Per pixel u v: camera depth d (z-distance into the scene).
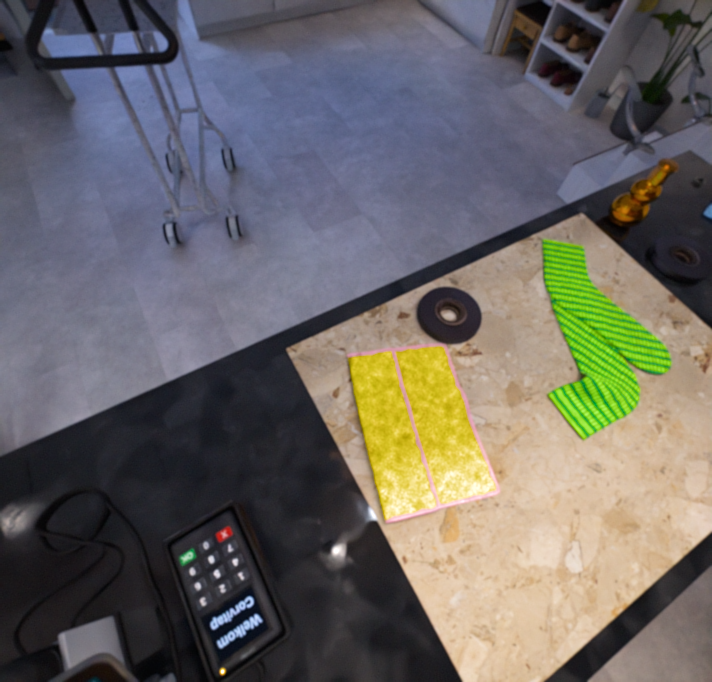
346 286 1.843
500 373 0.560
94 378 1.563
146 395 0.519
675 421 0.538
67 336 1.646
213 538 0.420
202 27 2.783
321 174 2.208
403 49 2.914
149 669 0.386
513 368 0.565
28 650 0.388
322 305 1.785
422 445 0.501
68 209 1.987
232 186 2.126
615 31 2.226
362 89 2.635
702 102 2.258
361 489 0.475
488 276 0.644
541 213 2.146
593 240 0.696
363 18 3.114
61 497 0.448
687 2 2.137
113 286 1.777
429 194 2.174
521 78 2.802
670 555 0.458
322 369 0.549
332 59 2.797
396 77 2.727
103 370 1.581
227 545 0.416
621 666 1.204
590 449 0.513
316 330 0.580
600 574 0.444
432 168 2.281
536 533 0.462
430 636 0.410
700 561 0.457
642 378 0.568
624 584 0.441
